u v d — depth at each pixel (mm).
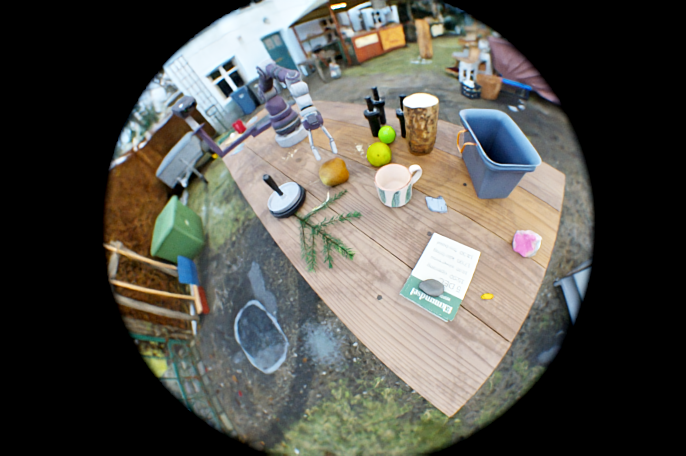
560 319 552
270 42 3772
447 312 272
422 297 300
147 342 957
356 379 814
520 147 259
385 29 3487
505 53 1210
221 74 3547
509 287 256
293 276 1277
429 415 590
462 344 242
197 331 1271
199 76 3051
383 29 3458
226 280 1464
